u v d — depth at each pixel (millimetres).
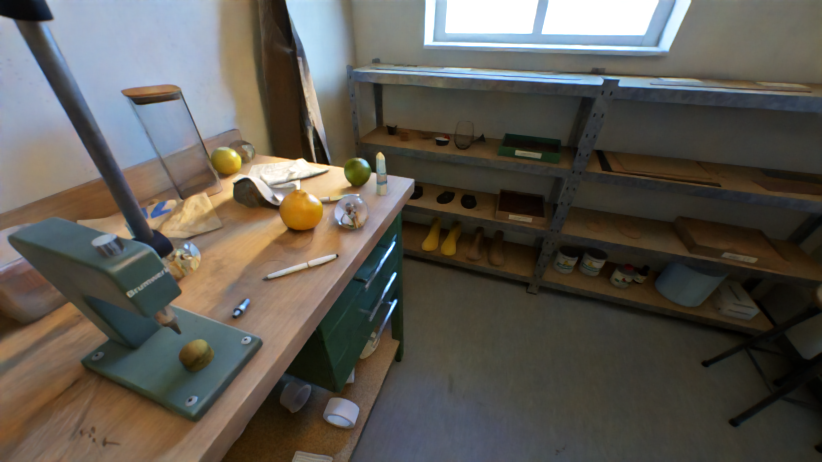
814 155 1169
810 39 1007
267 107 1073
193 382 353
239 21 905
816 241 1329
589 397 1221
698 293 1391
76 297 329
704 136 1251
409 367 1325
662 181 1138
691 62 1137
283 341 418
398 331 1192
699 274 1347
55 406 348
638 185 1174
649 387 1254
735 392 1237
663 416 1163
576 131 1396
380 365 1144
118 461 305
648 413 1171
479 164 1347
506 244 1850
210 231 633
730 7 1026
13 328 436
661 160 1264
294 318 450
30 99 551
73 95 209
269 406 1024
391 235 837
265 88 1047
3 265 397
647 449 1074
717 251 1238
